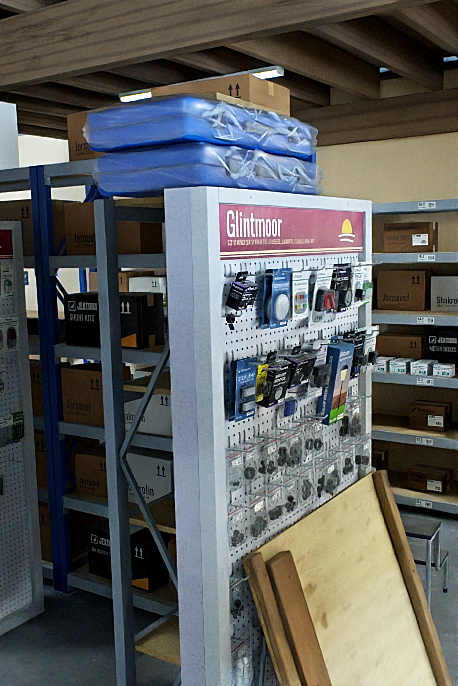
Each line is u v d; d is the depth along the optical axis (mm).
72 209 3700
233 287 1860
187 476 1903
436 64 4977
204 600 1923
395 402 5607
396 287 5148
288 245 2128
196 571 1926
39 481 4067
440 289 4975
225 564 1916
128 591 2314
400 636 2519
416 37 4570
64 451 3887
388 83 5335
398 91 5302
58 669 3263
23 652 3409
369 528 2554
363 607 2381
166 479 3604
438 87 5035
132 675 2352
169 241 1842
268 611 1954
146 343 3559
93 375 3691
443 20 3791
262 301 2060
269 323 2052
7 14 3629
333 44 4680
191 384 1859
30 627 3634
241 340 1986
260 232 1996
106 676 3200
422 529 3571
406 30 4412
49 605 3854
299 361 2082
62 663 3310
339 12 2395
